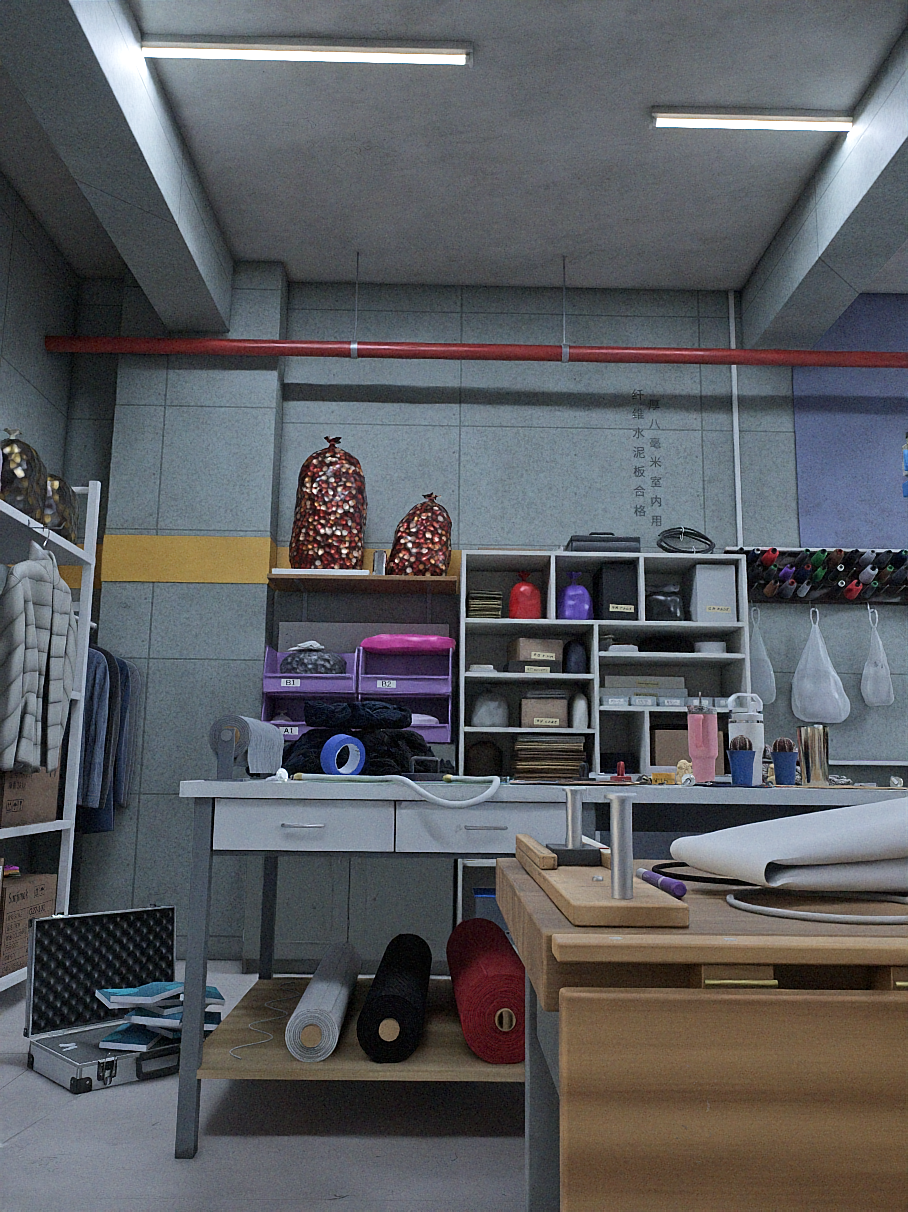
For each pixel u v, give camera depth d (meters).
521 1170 2.031
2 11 2.702
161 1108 2.371
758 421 4.858
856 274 4.057
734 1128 0.494
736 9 3.144
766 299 4.558
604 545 4.390
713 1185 0.490
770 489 4.801
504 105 3.612
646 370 4.893
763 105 3.593
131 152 3.315
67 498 3.749
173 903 4.237
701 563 4.445
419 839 2.186
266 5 3.153
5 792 3.237
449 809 2.198
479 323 4.920
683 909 0.576
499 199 4.206
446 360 4.884
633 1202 0.488
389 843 2.184
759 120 3.628
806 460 4.820
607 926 0.575
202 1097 2.454
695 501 4.784
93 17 2.838
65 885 3.725
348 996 2.489
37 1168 2.008
